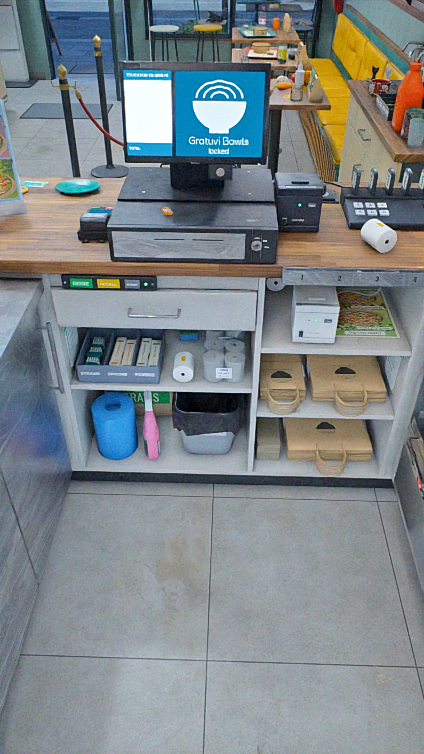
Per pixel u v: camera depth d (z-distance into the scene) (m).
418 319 1.696
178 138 1.533
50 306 1.681
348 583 1.882
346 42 5.379
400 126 2.556
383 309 1.926
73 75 7.451
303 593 1.854
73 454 2.065
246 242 1.513
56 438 1.844
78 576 1.896
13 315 1.449
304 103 3.632
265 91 1.479
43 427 1.709
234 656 1.697
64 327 1.786
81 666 1.672
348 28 5.336
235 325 1.684
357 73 4.823
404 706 1.593
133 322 1.688
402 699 1.607
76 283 1.601
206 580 1.887
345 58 5.313
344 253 1.609
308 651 1.710
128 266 1.571
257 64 1.454
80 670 1.663
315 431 2.169
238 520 2.072
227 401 2.278
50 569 1.916
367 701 1.603
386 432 2.004
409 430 1.845
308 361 2.047
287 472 2.092
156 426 2.086
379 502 2.138
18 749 1.507
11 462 1.457
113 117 5.990
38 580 1.696
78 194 1.923
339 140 3.985
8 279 1.588
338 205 1.867
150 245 1.525
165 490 2.177
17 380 1.486
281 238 1.680
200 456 2.151
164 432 2.248
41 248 1.623
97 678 1.647
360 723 1.560
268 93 1.481
